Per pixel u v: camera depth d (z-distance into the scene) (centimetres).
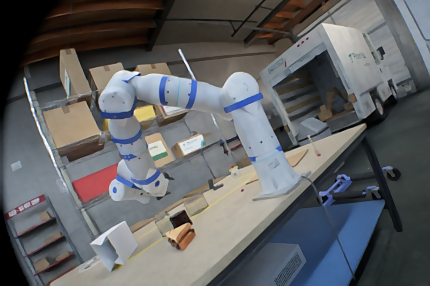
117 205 447.5
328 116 570.1
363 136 121.3
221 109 81.5
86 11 342.7
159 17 479.4
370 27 650.1
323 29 395.0
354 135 111.0
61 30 359.7
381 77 558.6
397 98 628.0
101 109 63.3
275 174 75.0
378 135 382.2
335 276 93.9
